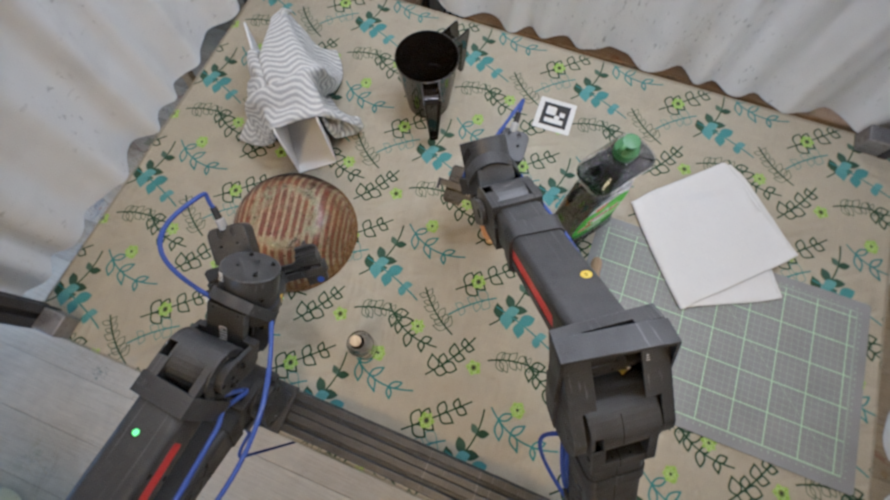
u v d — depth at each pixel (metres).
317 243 0.732
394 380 0.731
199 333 0.472
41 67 0.683
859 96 0.829
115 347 0.755
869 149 0.835
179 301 0.778
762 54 0.797
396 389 0.726
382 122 0.886
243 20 0.973
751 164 0.844
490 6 0.952
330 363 0.741
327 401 0.722
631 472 0.398
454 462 0.663
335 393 0.726
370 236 0.811
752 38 0.798
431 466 0.662
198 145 0.876
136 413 0.425
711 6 0.776
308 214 0.737
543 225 0.457
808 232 0.800
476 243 0.803
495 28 1.027
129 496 0.395
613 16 0.858
